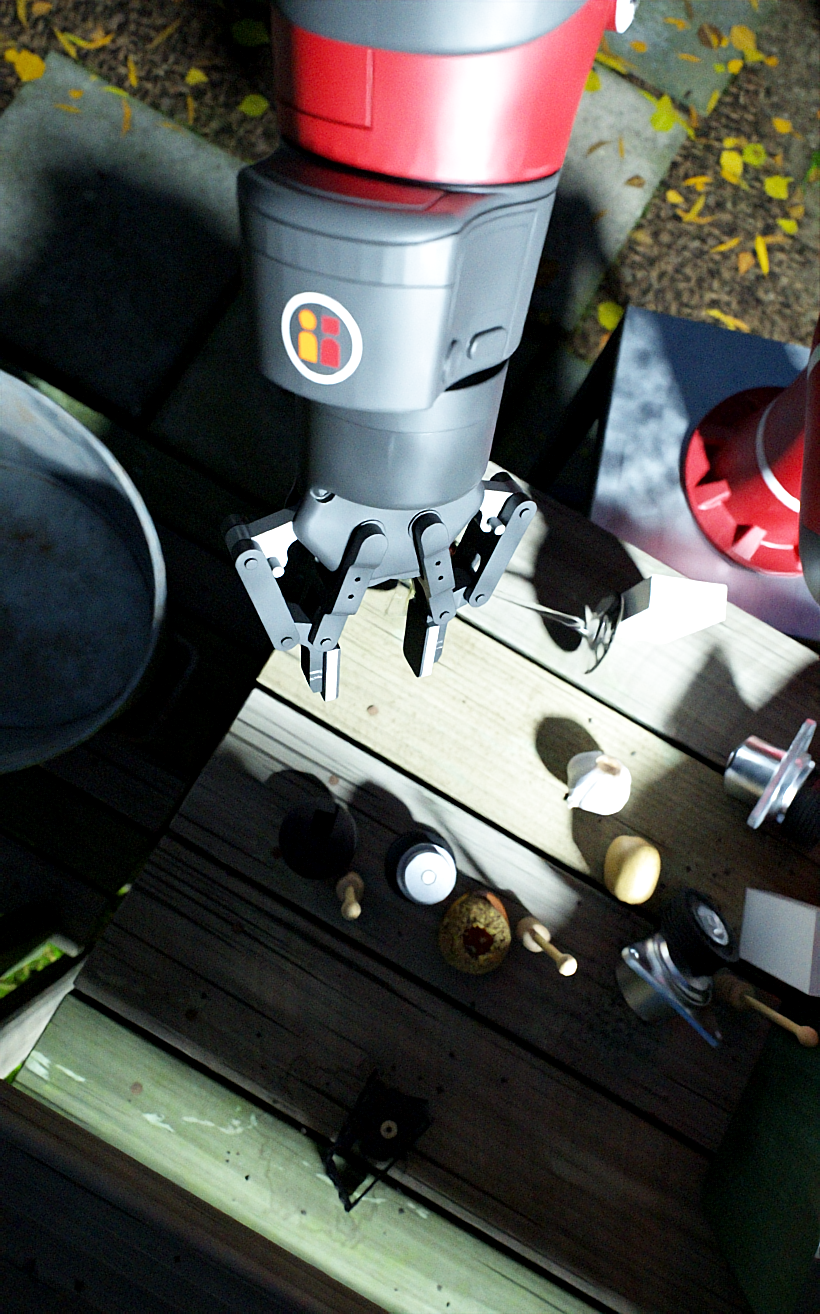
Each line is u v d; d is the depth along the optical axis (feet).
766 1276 1.493
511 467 4.979
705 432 2.598
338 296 0.612
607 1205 1.846
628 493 2.595
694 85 5.464
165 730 3.013
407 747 1.961
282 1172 1.805
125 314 4.935
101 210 5.019
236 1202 1.789
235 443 4.871
